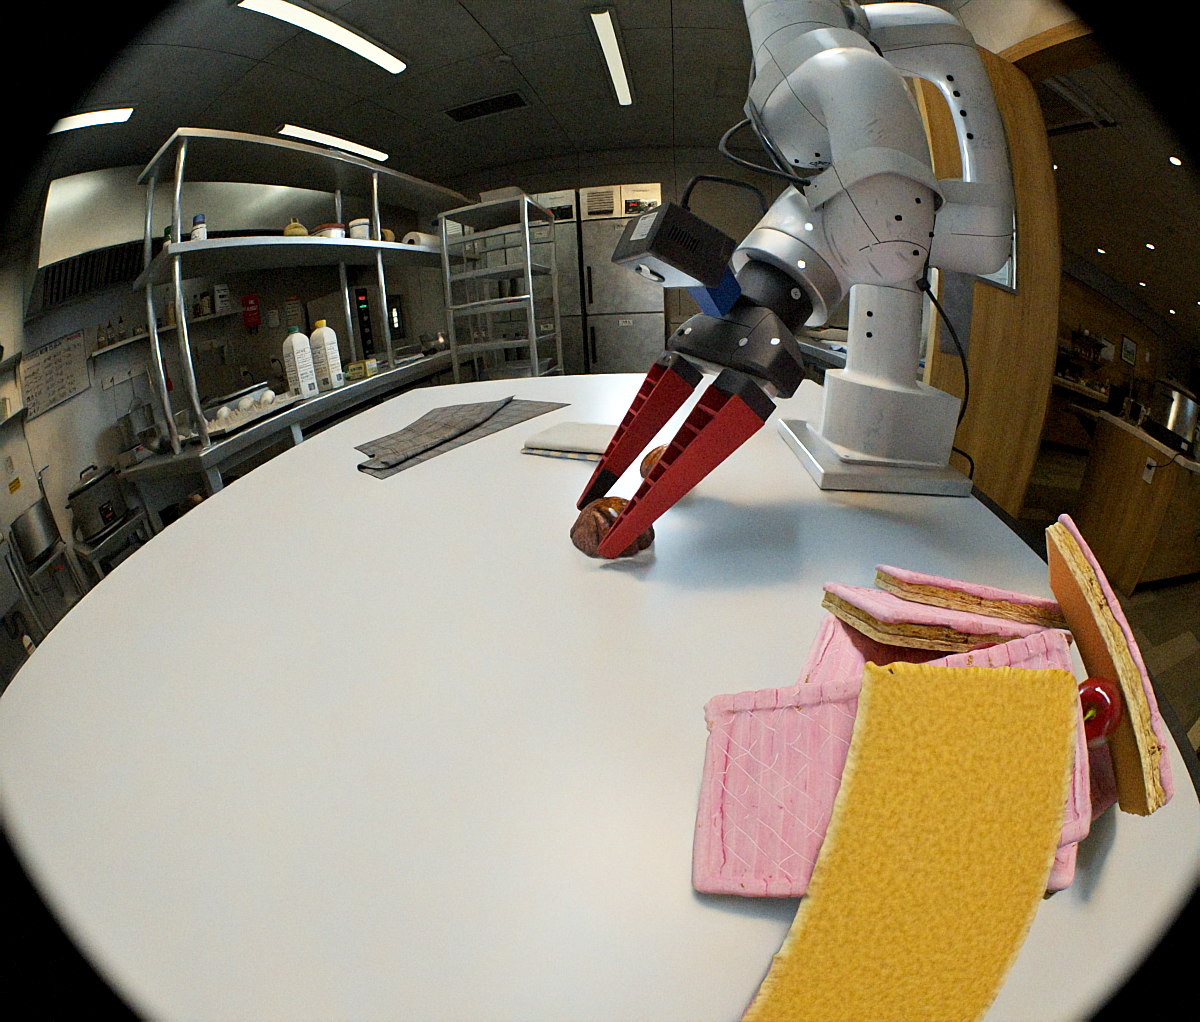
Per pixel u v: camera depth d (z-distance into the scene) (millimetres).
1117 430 1046
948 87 122
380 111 1513
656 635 210
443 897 95
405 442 523
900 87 108
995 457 938
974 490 352
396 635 212
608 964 78
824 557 261
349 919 79
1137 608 899
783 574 249
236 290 2203
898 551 261
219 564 278
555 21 990
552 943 84
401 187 1226
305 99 1027
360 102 1317
